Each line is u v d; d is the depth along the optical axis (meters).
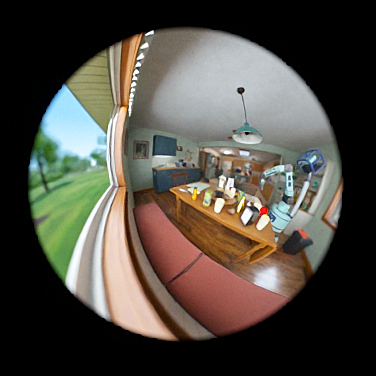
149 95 0.462
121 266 0.070
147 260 0.281
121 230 0.209
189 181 3.225
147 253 0.347
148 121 1.294
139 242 0.395
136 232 0.482
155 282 0.118
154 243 0.458
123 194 0.533
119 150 0.557
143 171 2.180
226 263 0.446
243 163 5.319
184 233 1.007
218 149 4.445
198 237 0.932
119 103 0.248
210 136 2.373
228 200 0.679
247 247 0.565
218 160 6.721
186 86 0.375
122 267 0.068
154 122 1.408
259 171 4.042
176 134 2.510
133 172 1.927
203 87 0.365
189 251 0.425
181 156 3.171
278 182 1.119
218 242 0.802
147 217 0.763
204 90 0.417
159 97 0.556
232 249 0.626
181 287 0.135
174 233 0.607
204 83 0.294
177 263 0.314
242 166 5.281
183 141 2.953
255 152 2.469
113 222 0.228
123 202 0.421
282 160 0.867
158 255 0.356
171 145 2.313
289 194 0.233
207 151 4.589
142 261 0.203
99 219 0.176
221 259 0.521
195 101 0.687
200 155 6.694
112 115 0.271
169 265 0.290
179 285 0.148
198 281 0.175
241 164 5.304
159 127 1.770
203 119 1.270
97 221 0.153
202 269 0.264
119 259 0.088
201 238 0.910
